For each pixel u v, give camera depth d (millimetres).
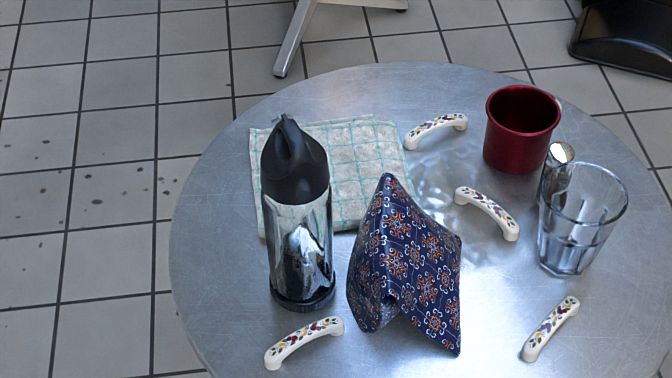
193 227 973
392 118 1094
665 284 915
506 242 955
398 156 1033
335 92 1128
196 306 900
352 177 1004
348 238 961
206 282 921
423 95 1123
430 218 915
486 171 1029
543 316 889
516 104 1034
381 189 875
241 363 853
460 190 984
